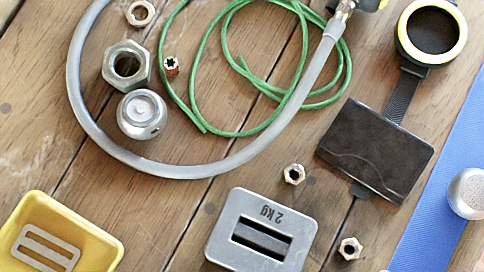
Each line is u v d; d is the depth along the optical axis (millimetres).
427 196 743
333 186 747
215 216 738
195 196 743
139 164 738
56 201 719
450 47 777
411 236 733
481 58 783
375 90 773
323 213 740
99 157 753
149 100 732
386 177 740
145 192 744
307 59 781
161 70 771
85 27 776
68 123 761
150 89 771
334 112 767
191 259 727
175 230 734
